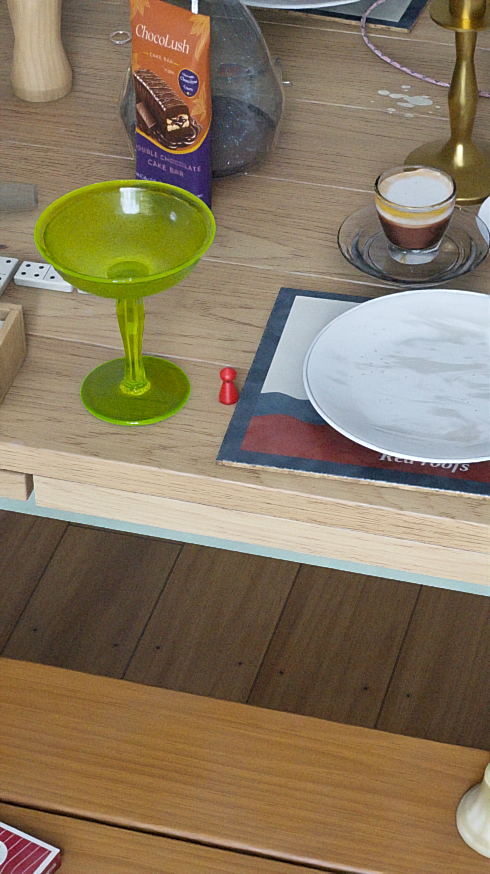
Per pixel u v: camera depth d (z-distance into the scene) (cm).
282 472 155.1
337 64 199.3
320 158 187.1
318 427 158.3
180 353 166.2
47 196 183.3
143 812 171.2
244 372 164.3
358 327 165.0
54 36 192.6
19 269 173.8
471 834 167.8
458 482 153.3
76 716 179.2
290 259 175.6
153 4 168.6
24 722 178.8
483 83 196.2
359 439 153.9
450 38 202.6
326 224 179.3
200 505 156.8
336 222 179.5
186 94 169.8
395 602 254.6
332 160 186.8
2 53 202.0
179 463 156.3
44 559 261.5
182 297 171.8
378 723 240.0
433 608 253.7
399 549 154.1
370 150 187.9
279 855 167.9
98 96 195.7
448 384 160.8
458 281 172.8
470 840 167.7
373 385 160.9
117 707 179.9
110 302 171.5
